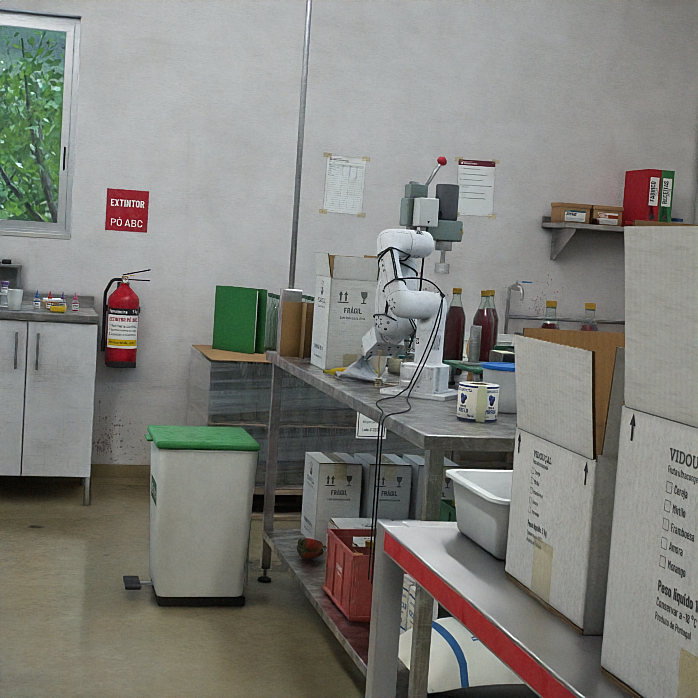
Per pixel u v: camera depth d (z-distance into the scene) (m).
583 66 6.997
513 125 6.931
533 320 7.061
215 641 4.092
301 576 4.193
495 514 1.354
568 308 7.105
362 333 4.202
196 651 3.980
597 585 1.105
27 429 5.862
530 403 1.240
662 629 0.916
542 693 1.022
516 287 6.814
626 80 7.065
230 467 4.422
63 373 5.878
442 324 3.624
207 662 3.883
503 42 6.875
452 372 4.000
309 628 4.299
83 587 4.613
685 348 0.895
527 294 7.039
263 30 6.561
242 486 4.441
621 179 7.111
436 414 3.228
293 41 6.603
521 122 6.940
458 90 6.839
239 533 4.461
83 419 5.919
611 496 1.100
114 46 6.391
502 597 1.216
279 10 6.572
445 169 6.861
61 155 6.466
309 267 6.732
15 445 5.855
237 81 6.553
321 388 3.885
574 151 7.029
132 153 6.460
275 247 6.678
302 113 4.689
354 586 3.706
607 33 7.013
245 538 4.473
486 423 3.117
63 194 6.485
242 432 4.666
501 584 1.264
